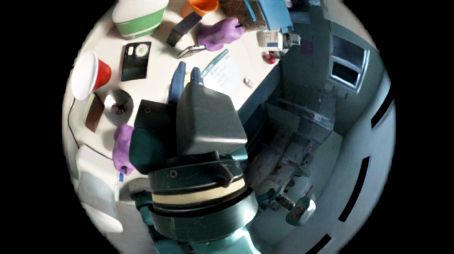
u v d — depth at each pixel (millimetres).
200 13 119
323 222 582
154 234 94
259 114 2492
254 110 2254
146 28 76
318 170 1986
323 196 1342
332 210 619
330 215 561
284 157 2115
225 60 289
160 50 155
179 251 70
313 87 1903
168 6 83
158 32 122
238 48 300
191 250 1566
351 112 1168
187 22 103
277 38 276
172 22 127
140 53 110
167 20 114
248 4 115
